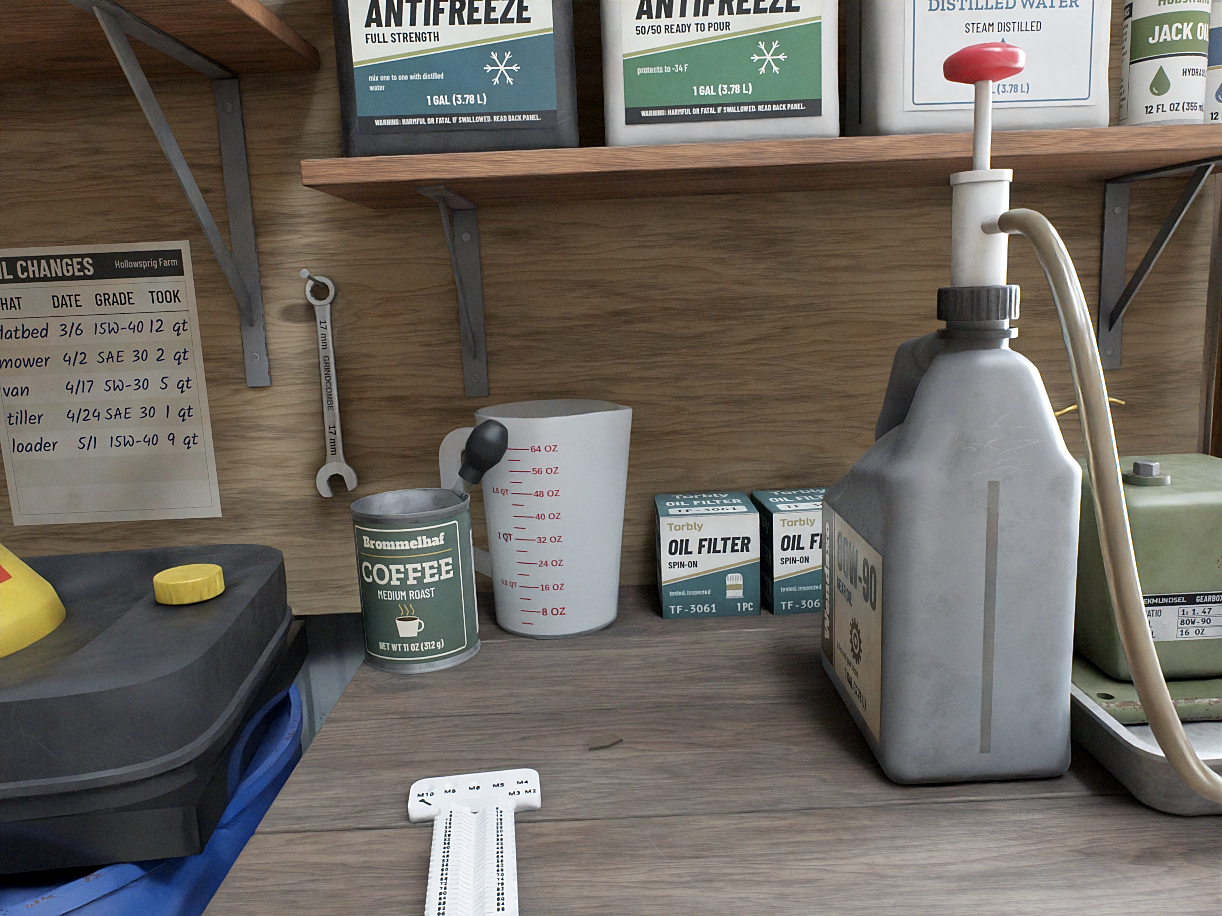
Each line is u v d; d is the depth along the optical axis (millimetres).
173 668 576
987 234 520
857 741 630
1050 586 541
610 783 590
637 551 979
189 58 807
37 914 532
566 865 508
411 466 959
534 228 918
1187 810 521
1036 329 942
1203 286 937
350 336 935
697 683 732
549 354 941
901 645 551
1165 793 521
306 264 922
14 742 544
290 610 839
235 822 644
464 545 787
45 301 924
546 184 758
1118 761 553
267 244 918
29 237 913
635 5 731
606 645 817
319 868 514
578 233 920
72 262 918
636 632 844
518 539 820
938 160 705
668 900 475
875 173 778
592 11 883
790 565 865
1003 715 555
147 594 716
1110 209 918
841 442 961
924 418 533
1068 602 546
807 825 535
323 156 903
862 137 696
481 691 734
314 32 883
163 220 912
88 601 764
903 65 730
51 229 912
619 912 468
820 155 697
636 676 750
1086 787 561
